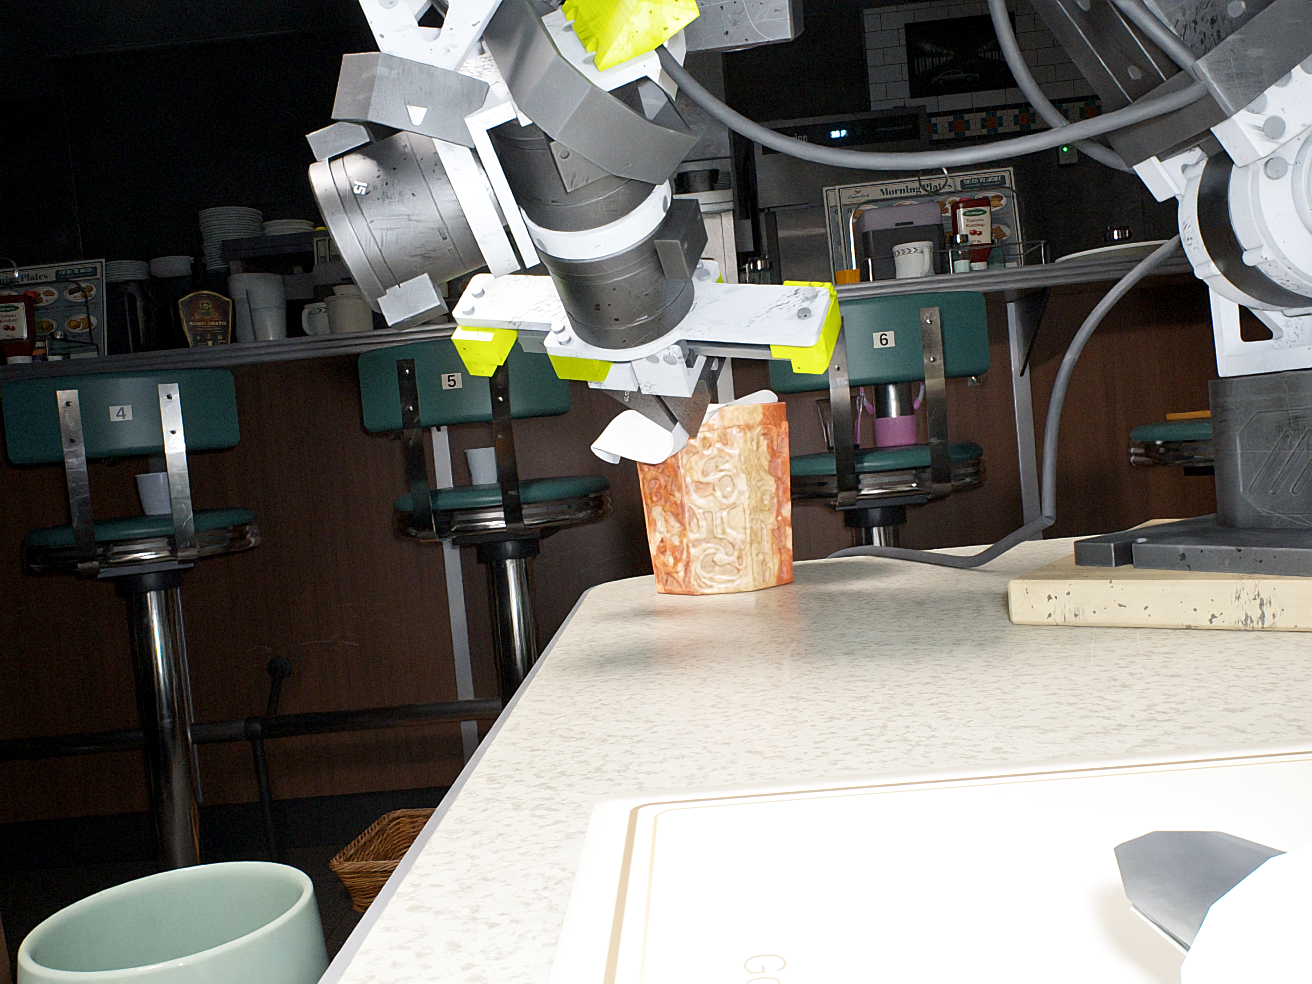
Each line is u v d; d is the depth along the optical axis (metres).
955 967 0.167
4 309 2.685
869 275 2.558
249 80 5.050
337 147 0.409
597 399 2.479
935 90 5.356
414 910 0.208
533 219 0.429
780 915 0.190
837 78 5.389
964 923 0.181
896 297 1.706
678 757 0.291
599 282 0.441
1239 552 0.390
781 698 0.344
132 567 1.913
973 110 5.372
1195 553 0.404
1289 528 0.426
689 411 0.527
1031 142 0.396
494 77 0.397
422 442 1.748
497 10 0.409
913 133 4.621
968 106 5.372
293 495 2.513
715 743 0.301
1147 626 0.396
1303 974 0.109
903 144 4.627
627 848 0.228
